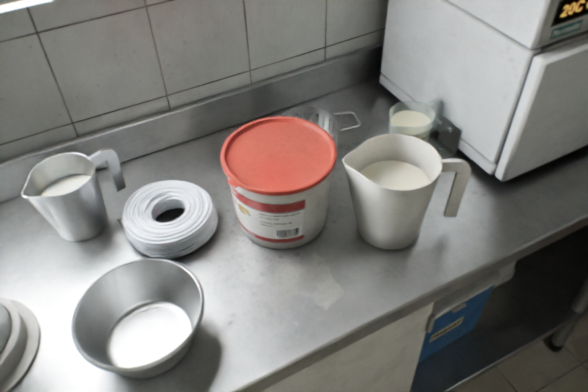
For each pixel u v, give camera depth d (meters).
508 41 0.943
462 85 1.087
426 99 1.208
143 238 0.971
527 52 0.915
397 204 0.898
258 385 0.841
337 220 1.057
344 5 1.247
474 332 1.599
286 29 1.212
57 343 0.889
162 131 1.199
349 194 1.107
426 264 0.974
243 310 0.918
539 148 1.064
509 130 1.023
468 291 1.394
